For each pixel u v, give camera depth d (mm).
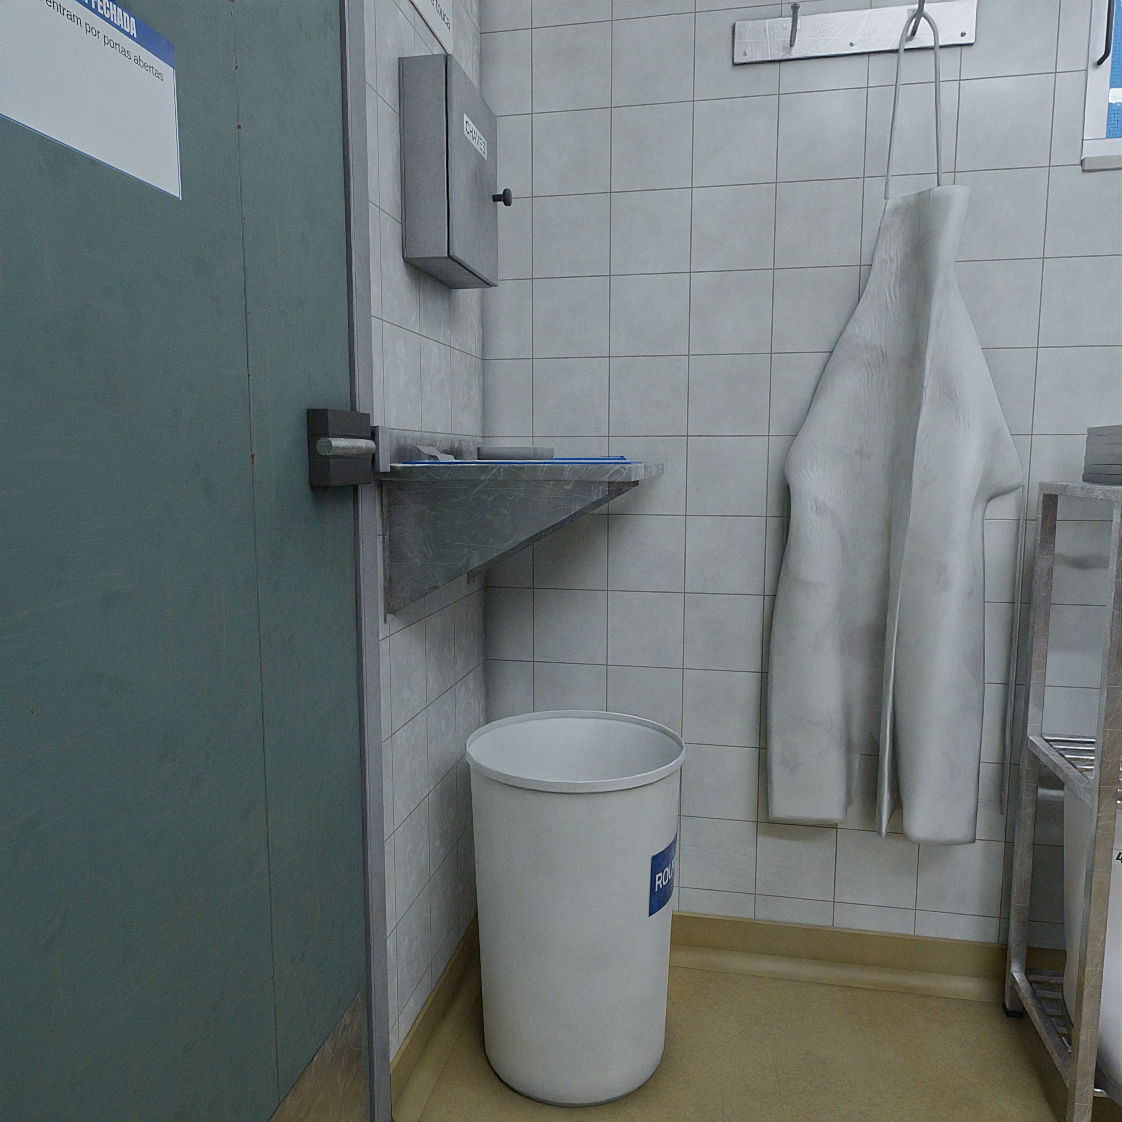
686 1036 1520
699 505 1649
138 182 715
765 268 1576
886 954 1674
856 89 1512
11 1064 609
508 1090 1390
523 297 1668
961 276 1514
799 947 1706
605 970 1319
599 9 1579
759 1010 1592
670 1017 1572
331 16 1041
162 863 767
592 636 1720
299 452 990
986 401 1471
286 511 964
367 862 1199
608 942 1314
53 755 640
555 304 1657
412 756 1370
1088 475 1409
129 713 720
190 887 808
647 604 1691
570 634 1729
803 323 1574
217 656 842
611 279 1631
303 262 988
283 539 959
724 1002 1616
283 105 937
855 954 1686
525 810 1291
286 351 956
